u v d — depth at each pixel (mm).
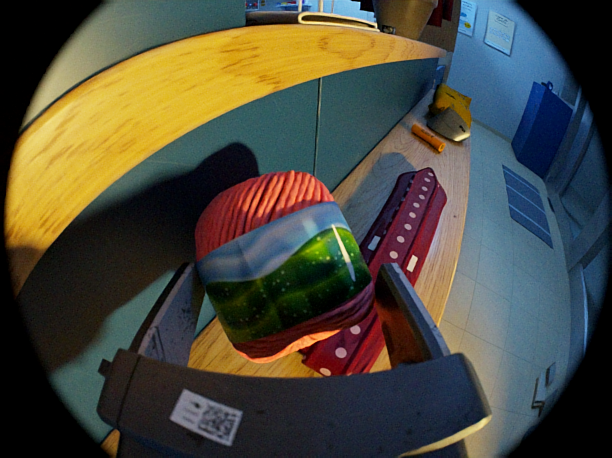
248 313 86
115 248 92
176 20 60
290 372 179
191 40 55
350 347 170
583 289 692
